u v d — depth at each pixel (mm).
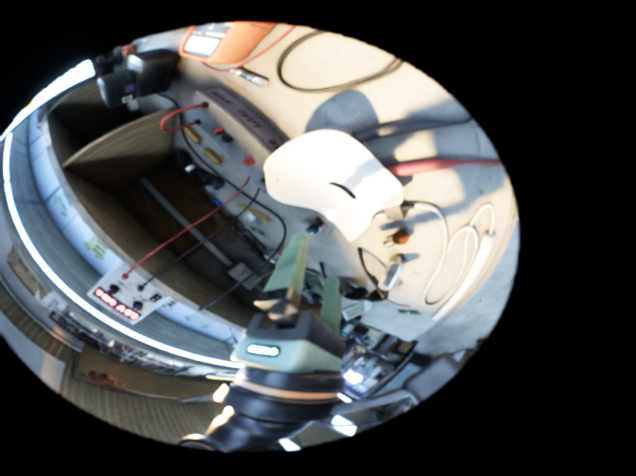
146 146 290
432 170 51
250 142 152
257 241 601
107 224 217
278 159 115
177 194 554
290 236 381
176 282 296
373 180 104
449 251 75
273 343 55
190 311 631
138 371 426
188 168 393
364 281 275
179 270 410
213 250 637
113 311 209
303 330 55
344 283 357
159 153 379
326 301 140
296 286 84
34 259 151
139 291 226
